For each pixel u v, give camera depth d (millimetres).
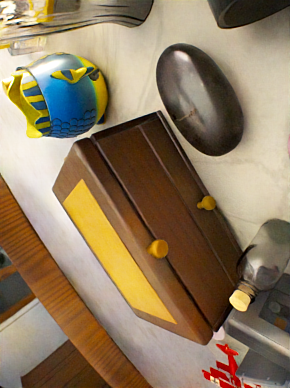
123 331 432
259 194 227
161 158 237
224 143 181
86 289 410
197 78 167
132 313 452
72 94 256
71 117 269
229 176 241
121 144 213
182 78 171
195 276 224
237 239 278
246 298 167
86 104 272
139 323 455
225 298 240
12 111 397
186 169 254
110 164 201
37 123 252
